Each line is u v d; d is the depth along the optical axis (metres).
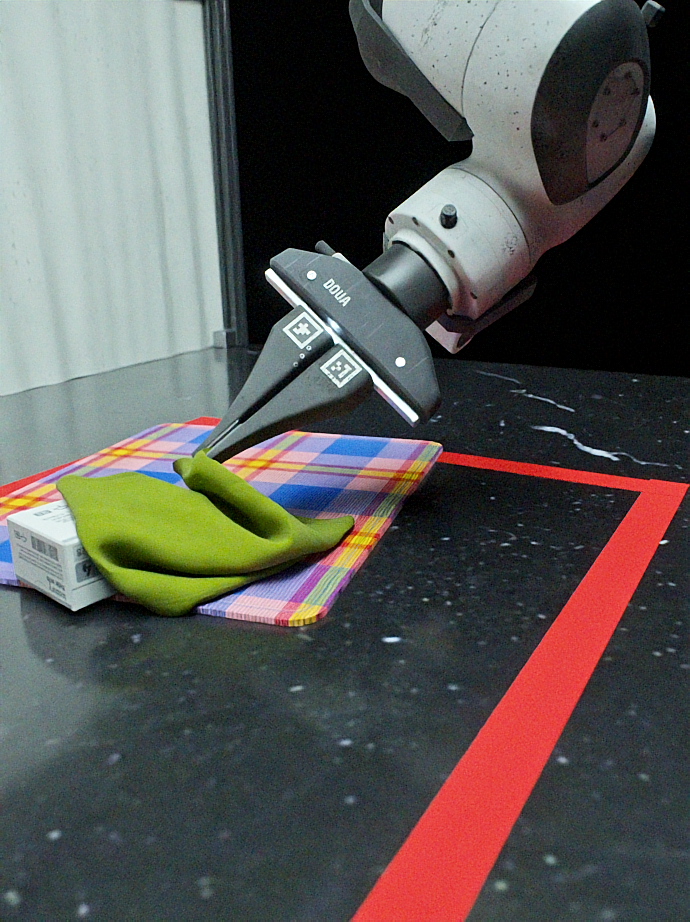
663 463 0.667
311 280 0.492
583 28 0.392
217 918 0.243
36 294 1.003
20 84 0.947
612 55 0.400
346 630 0.409
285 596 0.438
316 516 0.554
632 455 0.691
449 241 0.467
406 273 0.480
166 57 1.140
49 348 1.030
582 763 0.307
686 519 0.546
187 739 0.326
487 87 0.424
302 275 0.494
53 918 0.244
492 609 0.428
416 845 0.269
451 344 0.565
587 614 0.420
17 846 0.272
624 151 0.464
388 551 0.504
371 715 0.339
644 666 0.372
